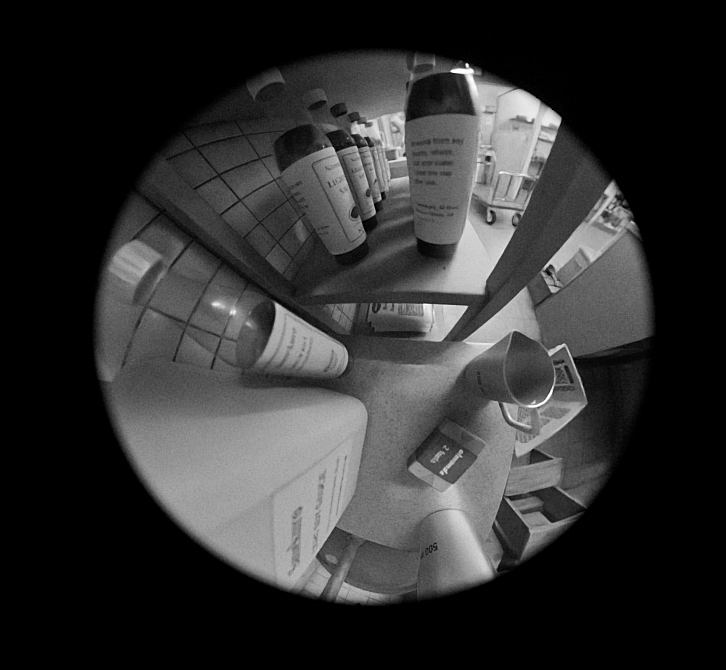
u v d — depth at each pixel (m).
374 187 0.209
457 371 0.171
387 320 0.403
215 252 0.100
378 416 0.175
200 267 0.086
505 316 0.761
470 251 0.154
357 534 0.083
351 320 0.539
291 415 0.069
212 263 0.100
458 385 0.163
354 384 0.204
